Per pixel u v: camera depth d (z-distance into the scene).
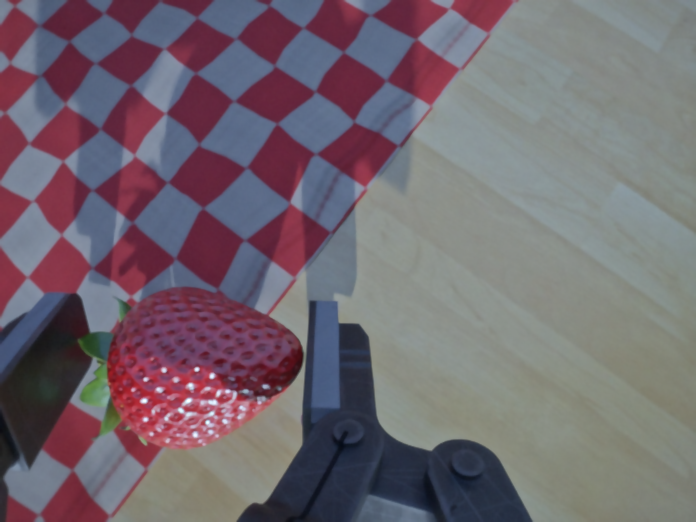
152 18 0.158
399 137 0.143
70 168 0.147
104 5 0.160
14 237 0.142
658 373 0.125
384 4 0.154
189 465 0.126
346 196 0.140
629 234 0.134
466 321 0.131
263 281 0.135
